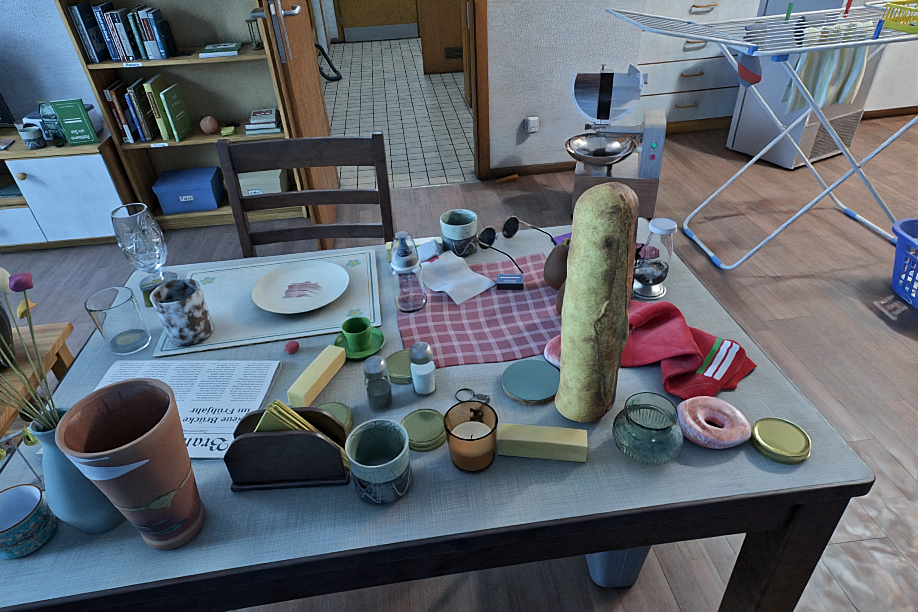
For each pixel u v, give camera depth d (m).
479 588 1.418
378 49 6.542
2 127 2.955
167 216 3.031
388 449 0.783
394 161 3.756
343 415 0.868
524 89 3.190
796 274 2.464
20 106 2.935
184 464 0.676
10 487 0.739
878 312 2.229
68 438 0.621
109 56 2.734
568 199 3.169
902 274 2.382
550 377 0.916
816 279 2.427
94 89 2.657
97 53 2.627
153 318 1.124
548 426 0.849
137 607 0.734
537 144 3.376
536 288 1.145
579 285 0.711
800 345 2.094
